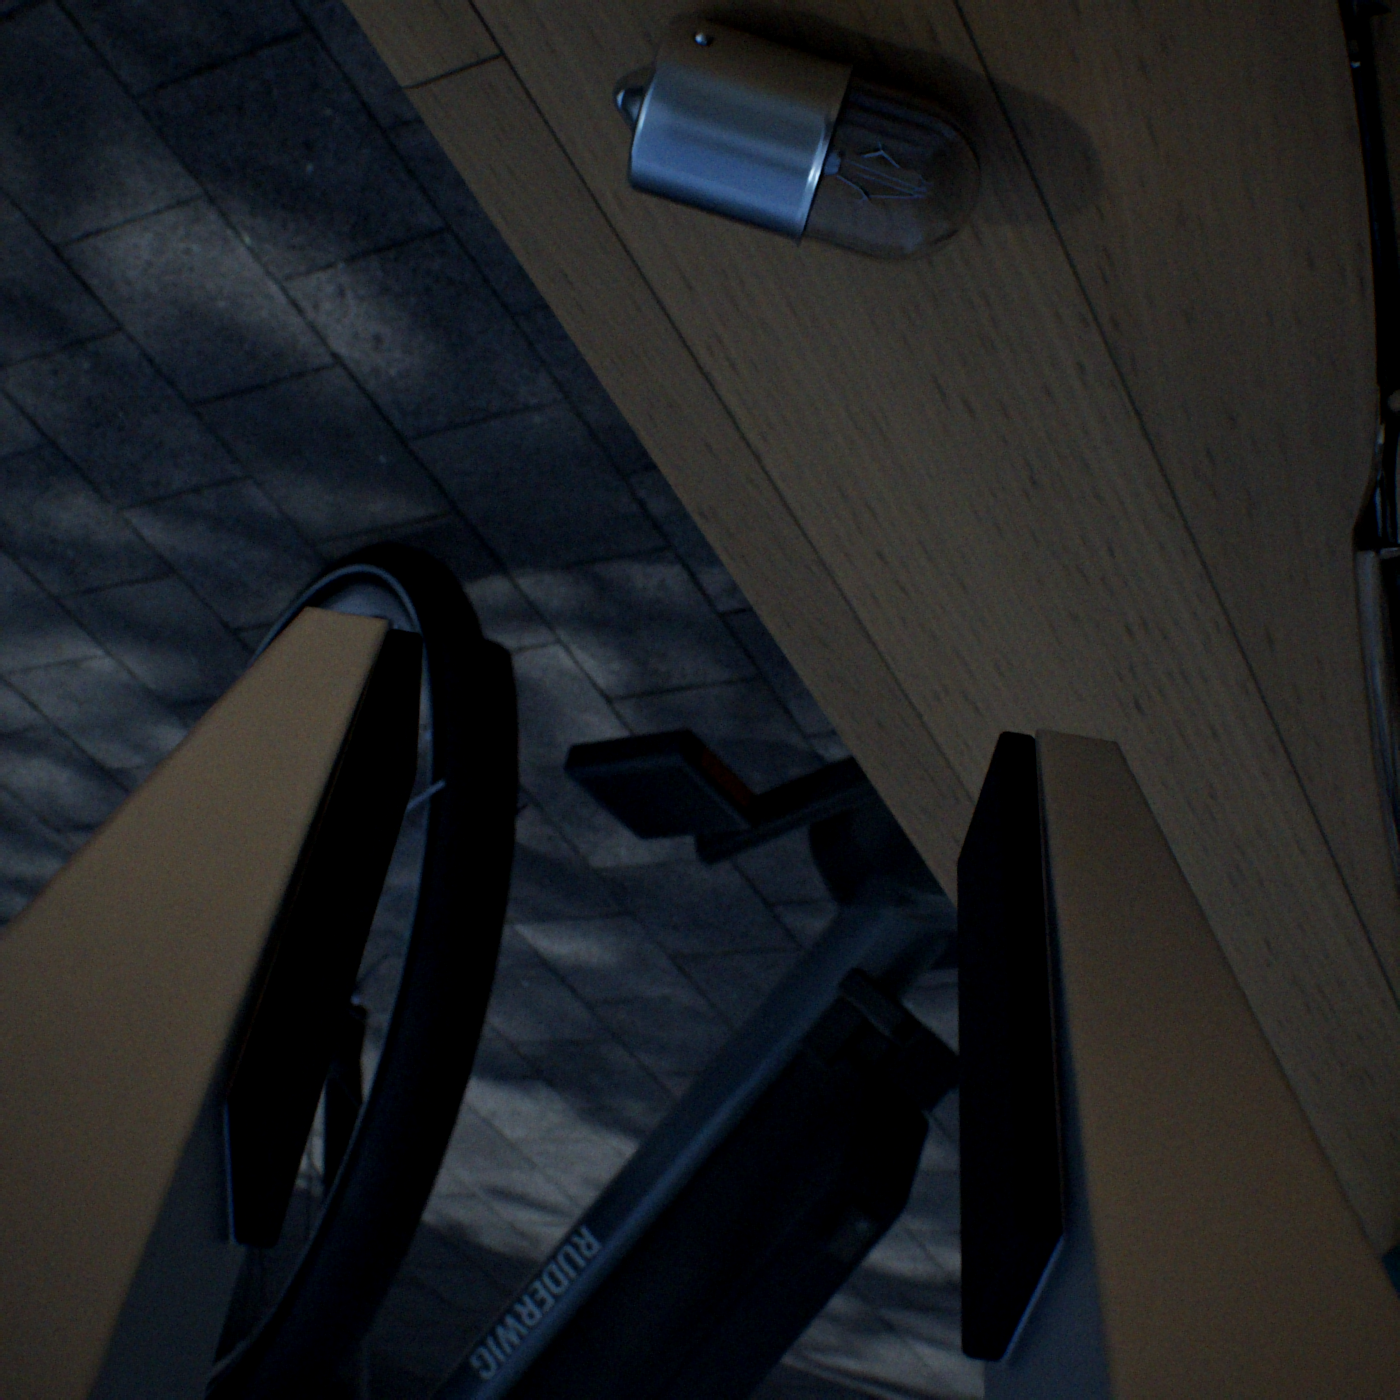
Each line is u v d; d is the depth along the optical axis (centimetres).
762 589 22.6
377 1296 120.4
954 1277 253.4
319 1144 272.4
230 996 8.0
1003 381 19.2
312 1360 120.9
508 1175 264.0
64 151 135.1
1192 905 9.5
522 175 18.6
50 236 142.1
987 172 17.3
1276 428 18.8
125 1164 7.2
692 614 158.2
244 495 160.6
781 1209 108.6
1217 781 23.3
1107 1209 7.8
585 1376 109.4
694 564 153.1
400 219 132.2
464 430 147.5
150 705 190.6
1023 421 19.5
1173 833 24.4
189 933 8.3
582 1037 224.7
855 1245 110.6
